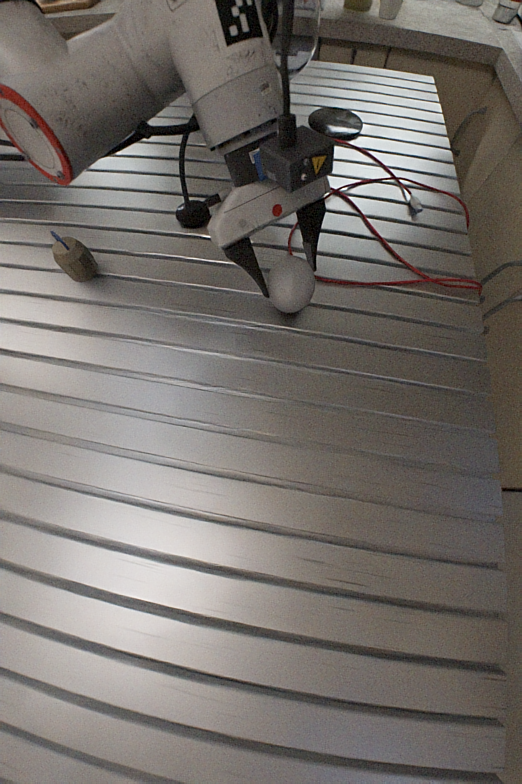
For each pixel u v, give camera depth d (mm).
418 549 275
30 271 400
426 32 593
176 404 329
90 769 212
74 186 469
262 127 216
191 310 373
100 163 485
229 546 278
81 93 187
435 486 296
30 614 255
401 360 347
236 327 363
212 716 229
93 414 325
